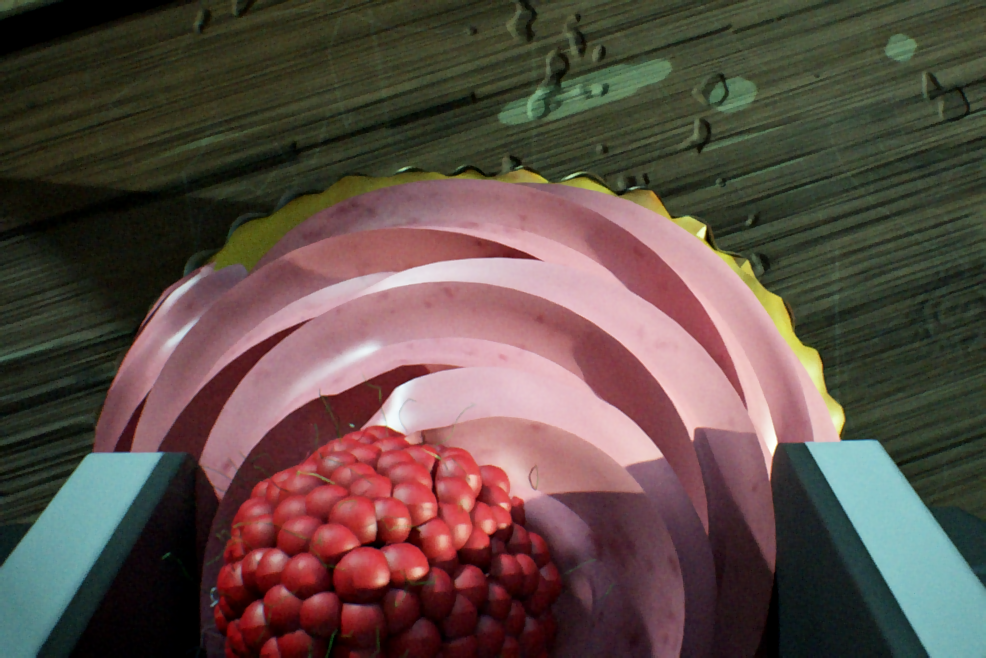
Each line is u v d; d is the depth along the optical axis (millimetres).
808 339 162
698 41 164
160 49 161
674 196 163
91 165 159
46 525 90
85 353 158
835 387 162
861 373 162
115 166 159
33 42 176
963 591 81
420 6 163
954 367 163
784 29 165
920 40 166
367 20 162
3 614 78
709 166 163
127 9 175
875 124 165
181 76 161
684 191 163
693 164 163
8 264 158
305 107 161
